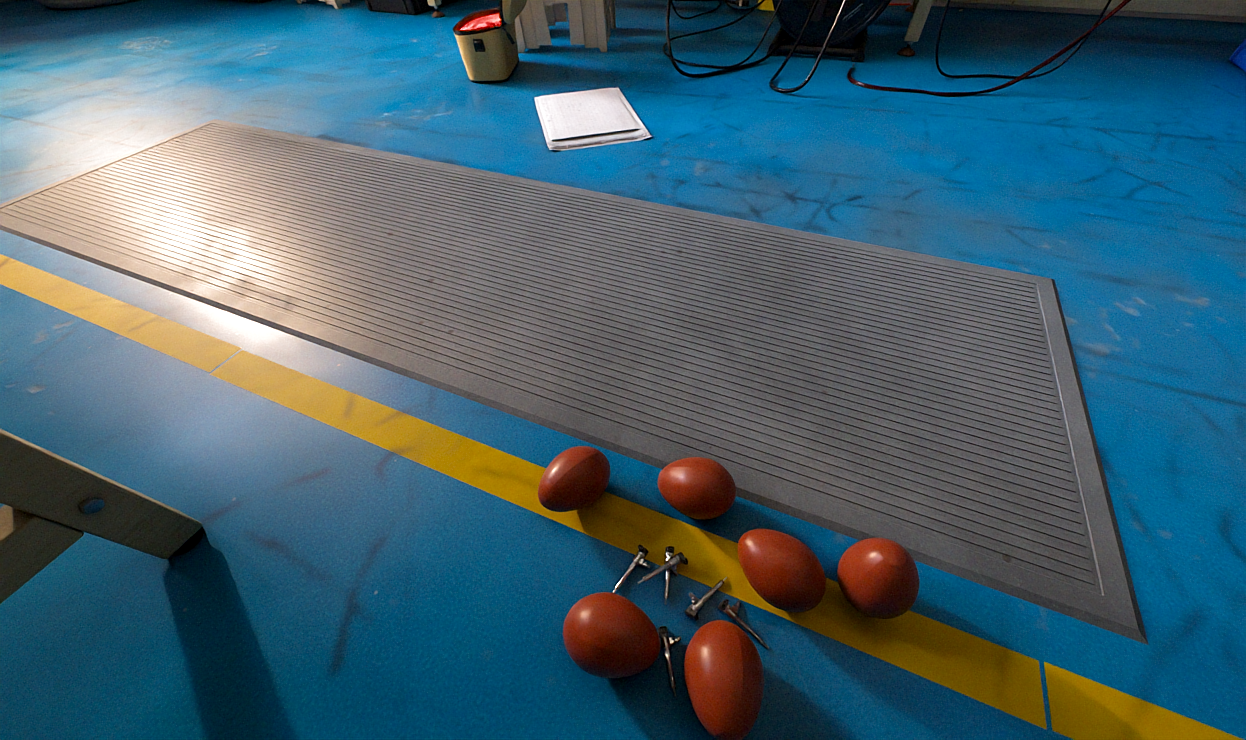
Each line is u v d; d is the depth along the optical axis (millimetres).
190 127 1116
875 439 483
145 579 414
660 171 899
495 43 1188
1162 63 1221
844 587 360
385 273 699
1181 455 466
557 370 561
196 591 406
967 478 452
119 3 2135
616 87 1217
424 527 438
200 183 914
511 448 493
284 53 1517
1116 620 368
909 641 365
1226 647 357
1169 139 928
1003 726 329
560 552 419
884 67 1262
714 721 295
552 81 1262
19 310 671
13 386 573
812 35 1305
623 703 344
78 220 830
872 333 587
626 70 1306
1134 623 366
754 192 836
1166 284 638
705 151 952
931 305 618
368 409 533
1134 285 639
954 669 352
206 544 433
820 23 1278
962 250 703
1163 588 385
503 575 407
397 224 790
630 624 330
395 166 939
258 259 733
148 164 976
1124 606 374
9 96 1307
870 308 617
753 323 604
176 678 363
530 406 525
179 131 1102
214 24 1815
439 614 388
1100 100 1069
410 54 1469
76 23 1895
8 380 580
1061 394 515
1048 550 405
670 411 515
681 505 406
